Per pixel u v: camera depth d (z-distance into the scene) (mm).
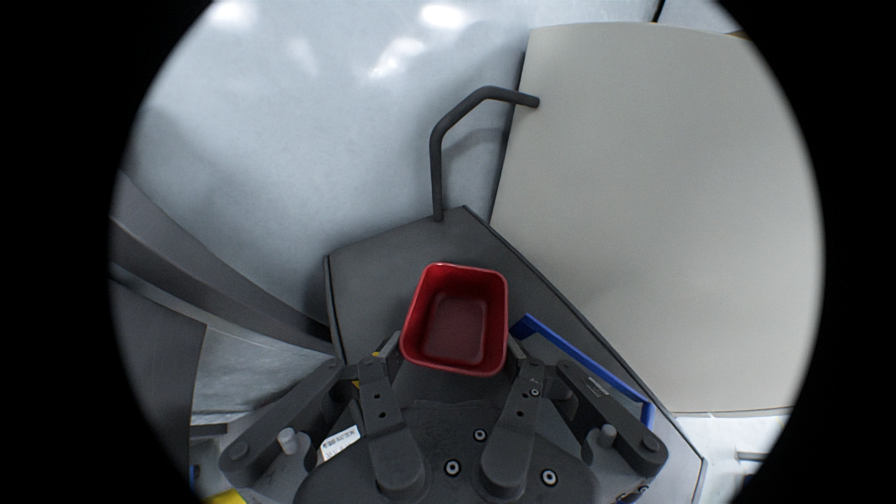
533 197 256
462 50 128
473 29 113
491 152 269
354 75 101
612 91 102
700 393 97
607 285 199
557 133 174
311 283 227
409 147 189
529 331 125
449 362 127
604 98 112
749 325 57
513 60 159
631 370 123
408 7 76
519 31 129
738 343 65
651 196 118
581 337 150
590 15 126
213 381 162
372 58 98
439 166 188
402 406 104
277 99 77
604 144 136
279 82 70
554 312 169
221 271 89
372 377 60
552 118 168
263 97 69
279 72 65
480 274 144
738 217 58
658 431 80
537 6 106
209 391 161
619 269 177
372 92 121
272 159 104
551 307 173
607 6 115
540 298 181
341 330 137
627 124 108
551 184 218
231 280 98
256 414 267
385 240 222
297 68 71
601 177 156
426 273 136
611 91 103
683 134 74
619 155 129
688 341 112
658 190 111
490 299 162
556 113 161
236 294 100
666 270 126
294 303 225
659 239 125
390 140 169
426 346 136
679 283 116
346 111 121
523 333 134
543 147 200
